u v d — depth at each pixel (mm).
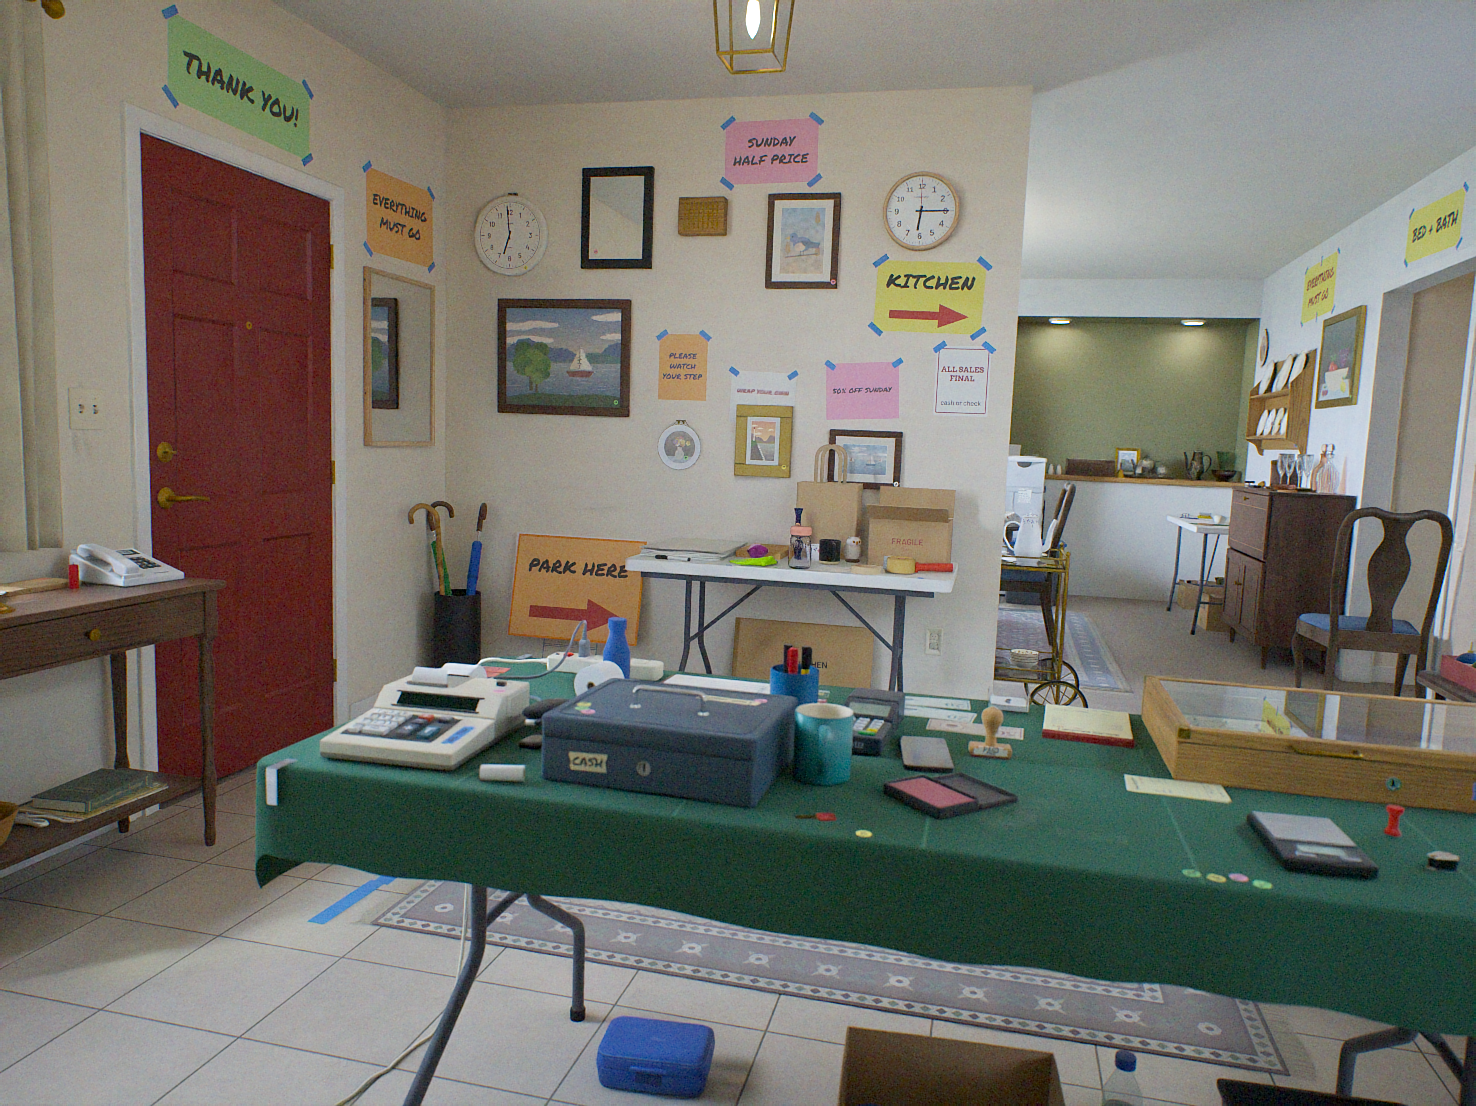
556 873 1315
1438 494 5562
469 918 2550
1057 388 8974
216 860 2843
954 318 4136
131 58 2929
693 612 4525
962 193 4080
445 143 4564
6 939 2376
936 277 4136
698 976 2319
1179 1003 2282
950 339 4148
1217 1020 2219
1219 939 1134
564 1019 2140
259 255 3493
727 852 1261
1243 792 1453
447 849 1357
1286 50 3542
